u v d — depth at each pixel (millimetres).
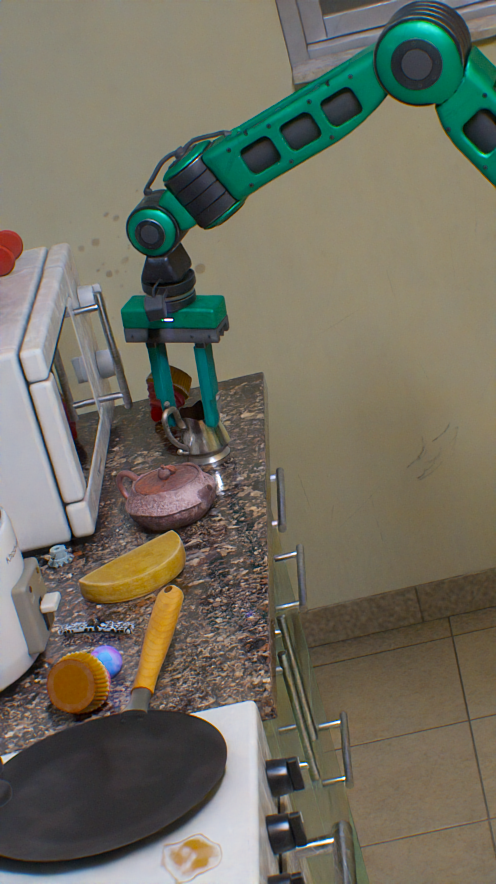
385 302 3968
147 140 3849
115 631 2410
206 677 2267
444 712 3860
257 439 2865
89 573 2591
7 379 2579
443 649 4080
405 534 4141
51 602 2354
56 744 2168
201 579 2497
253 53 3795
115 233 3912
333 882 2824
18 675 2334
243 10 3767
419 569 4168
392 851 3488
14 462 2618
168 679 2284
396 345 3999
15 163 3861
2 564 2307
